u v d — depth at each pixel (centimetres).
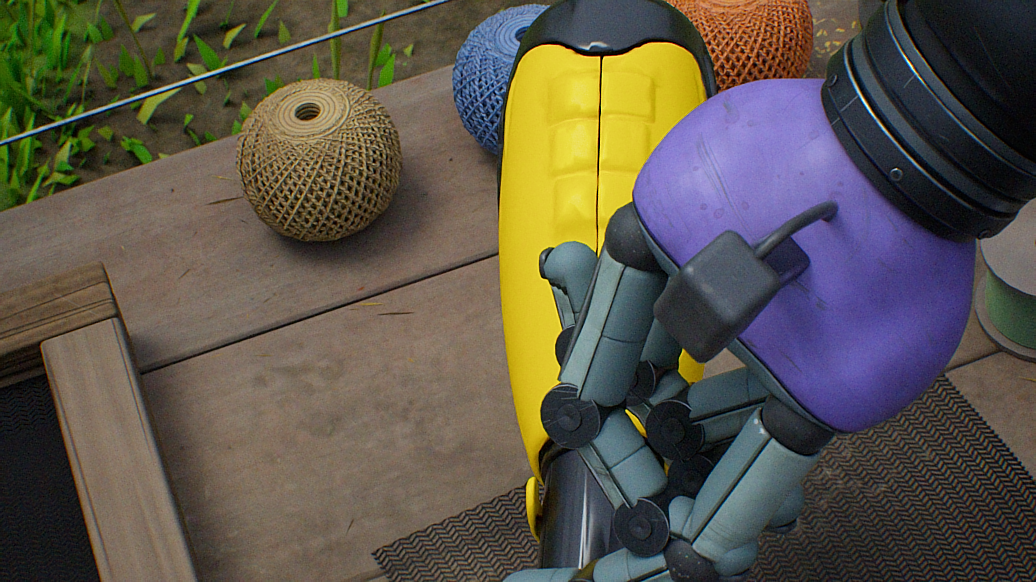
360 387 98.1
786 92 50.1
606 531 66.5
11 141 131.3
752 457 50.8
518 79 74.0
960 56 45.4
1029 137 46.6
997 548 87.9
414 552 91.1
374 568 90.8
